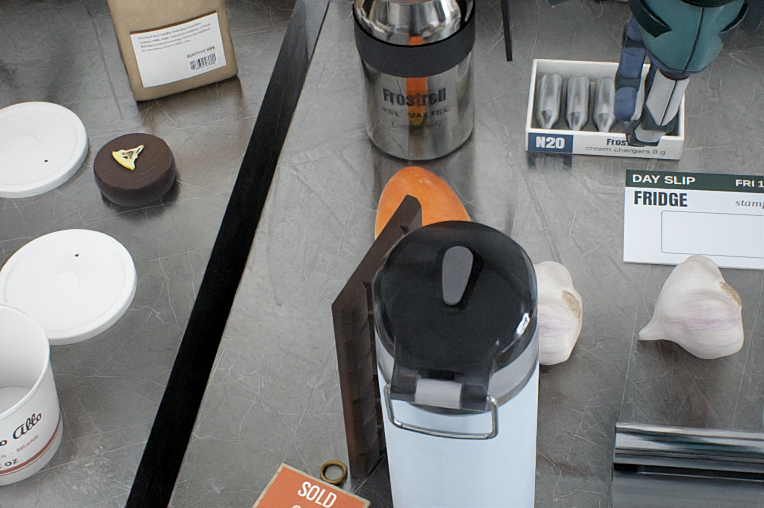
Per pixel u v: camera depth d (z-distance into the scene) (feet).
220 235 3.530
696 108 3.575
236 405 3.113
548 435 3.016
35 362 3.146
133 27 3.607
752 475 2.919
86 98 3.833
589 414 3.041
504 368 2.219
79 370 3.280
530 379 2.313
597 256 3.305
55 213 3.584
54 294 3.395
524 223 3.380
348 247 3.369
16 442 2.987
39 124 3.753
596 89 3.559
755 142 3.492
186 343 3.351
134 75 3.727
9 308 3.058
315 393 3.119
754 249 3.279
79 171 3.669
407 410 2.319
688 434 2.893
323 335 3.215
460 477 2.421
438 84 3.325
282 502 2.937
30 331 3.064
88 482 3.094
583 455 2.981
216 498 2.974
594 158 3.494
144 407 3.205
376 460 2.988
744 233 3.309
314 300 3.278
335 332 2.596
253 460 3.024
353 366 2.665
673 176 3.432
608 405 3.052
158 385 3.240
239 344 3.215
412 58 3.246
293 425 3.072
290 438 3.052
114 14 3.575
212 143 3.700
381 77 3.332
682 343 3.054
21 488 3.096
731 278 3.241
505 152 3.525
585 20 3.801
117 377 3.261
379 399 2.876
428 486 2.470
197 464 3.027
